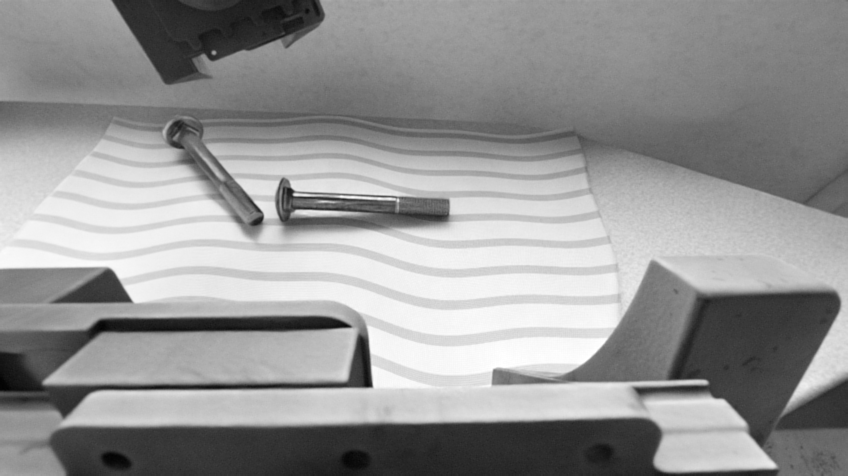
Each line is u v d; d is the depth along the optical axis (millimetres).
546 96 482
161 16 203
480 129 439
